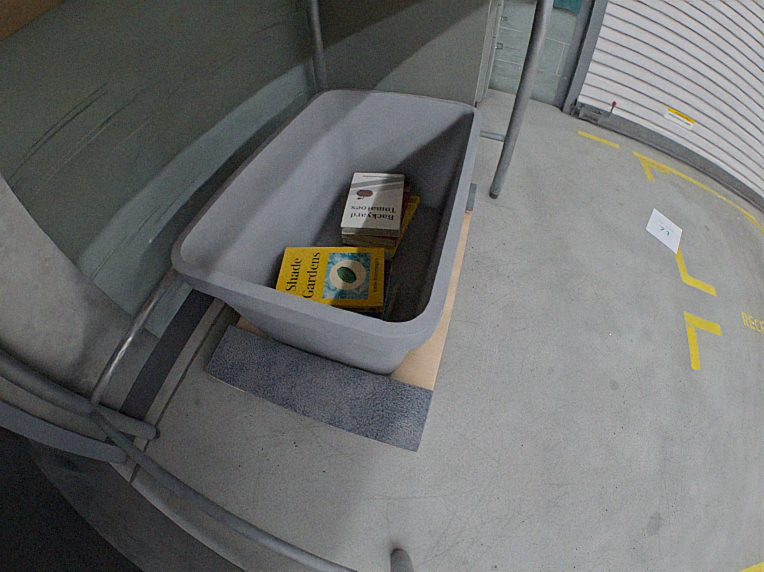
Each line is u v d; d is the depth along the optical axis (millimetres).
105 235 466
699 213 1118
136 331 526
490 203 1074
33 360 334
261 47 688
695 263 932
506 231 997
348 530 535
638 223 1044
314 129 692
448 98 937
